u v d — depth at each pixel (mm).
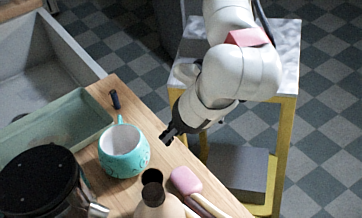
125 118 1183
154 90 2551
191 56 1353
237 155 1861
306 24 2839
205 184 1013
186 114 675
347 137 2186
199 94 604
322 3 2976
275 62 537
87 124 1176
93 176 1060
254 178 1774
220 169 1819
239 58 521
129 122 1172
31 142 1150
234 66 517
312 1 3004
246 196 1776
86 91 1224
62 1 3305
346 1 2962
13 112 1624
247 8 595
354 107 2316
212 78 524
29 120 1187
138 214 758
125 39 2918
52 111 1216
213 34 585
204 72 536
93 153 1109
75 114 1206
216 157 1864
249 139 2232
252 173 1792
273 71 532
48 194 770
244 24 573
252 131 2267
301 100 2386
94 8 3206
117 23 3052
